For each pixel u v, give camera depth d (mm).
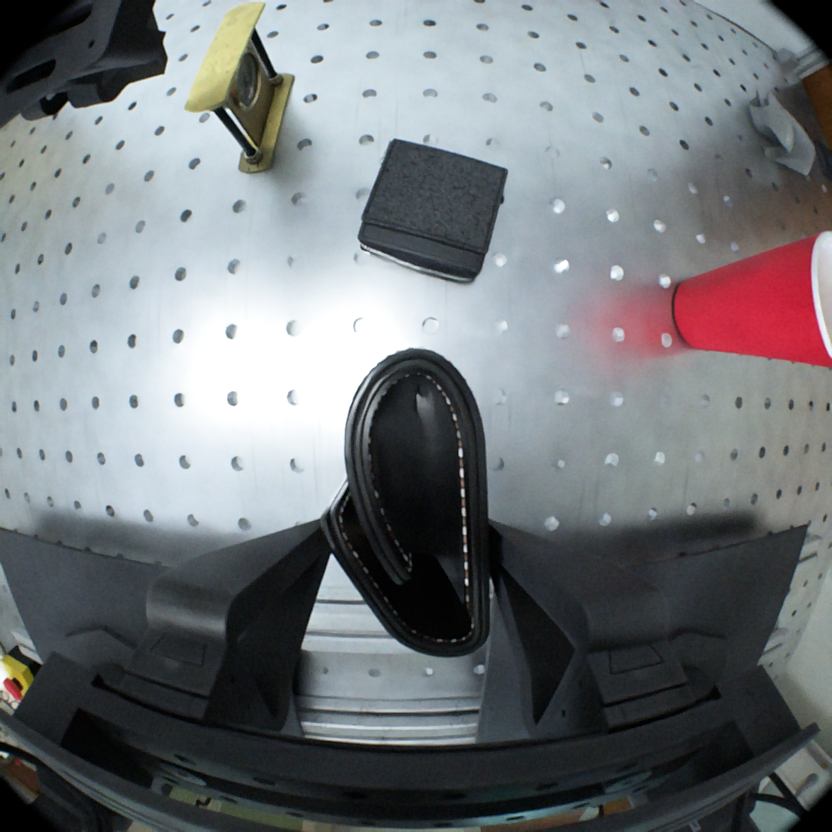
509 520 315
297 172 267
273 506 306
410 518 120
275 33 241
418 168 246
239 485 302
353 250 279
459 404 108
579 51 252
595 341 297
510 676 289
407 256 254
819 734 463
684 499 322
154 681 51
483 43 250
